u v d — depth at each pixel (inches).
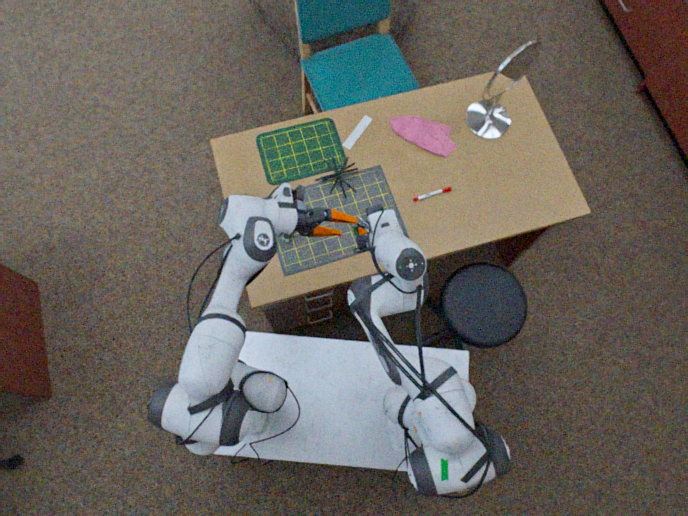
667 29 101.55
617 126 111.09
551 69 115.31
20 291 89.97
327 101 88.99
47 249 99.43
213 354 40.89
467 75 114.23
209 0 119.10
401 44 116.42
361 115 76.02
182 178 104.78
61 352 93.41
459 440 39.86
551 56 116.42
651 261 101.58
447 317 74.74
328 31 87.53
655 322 97.74
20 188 103.29
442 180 73.02
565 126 110.75
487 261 100.77
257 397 54.13
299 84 112.44
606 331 96.98
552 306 98.25
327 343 71.20
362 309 45.04
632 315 98.06
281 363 70.21
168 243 100.38
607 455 90.08
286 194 50.87
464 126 75.86
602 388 93.67
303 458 66.51
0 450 87.98
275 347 70.86
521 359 94.98
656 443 90.87
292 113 110.12
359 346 71.17
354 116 75.94
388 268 44.80
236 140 74.24
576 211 72.02
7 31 115.21
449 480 41.60
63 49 113.98
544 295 98.89
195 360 40.60
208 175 105.12
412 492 87.54
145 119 108.86
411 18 114.71
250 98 111.05
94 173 104.69
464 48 116.50
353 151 74.12
